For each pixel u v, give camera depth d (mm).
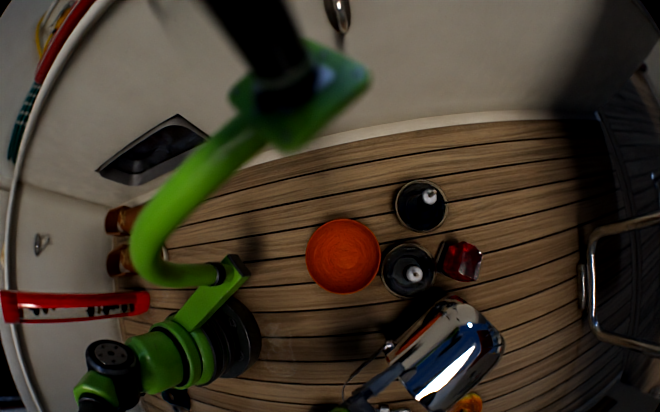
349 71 96
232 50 220
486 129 382
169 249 504
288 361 392
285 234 437
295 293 413
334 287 362
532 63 230
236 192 480
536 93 305
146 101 252
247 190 474
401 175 407
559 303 285
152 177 479
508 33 187
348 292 342
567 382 227
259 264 439
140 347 210
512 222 344
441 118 414
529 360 280
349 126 437
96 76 164
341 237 398
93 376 118
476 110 391
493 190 362
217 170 110
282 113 99
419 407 319
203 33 183
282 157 476
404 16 195
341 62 98
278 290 421
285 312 411
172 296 478
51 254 337
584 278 259
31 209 274
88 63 138
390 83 320
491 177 367
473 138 386
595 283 232
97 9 78
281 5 55
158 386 205
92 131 254
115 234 487
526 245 329
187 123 333
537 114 360
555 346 266
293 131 96
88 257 479
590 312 229
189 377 250
